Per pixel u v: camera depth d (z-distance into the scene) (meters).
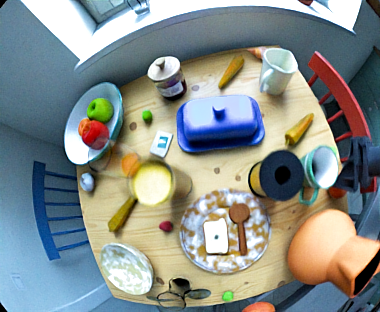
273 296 0.745
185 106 0.305
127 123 0.392
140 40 0.321
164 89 0.326
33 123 0.386
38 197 0.336
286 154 0.213
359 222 0.228
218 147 0.320
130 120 0.392
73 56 0.263
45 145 0.544
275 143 0.315
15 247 0.146
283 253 0.259
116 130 0.326
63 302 0.207
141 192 0.203
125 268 0.301
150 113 0.362
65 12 0.150
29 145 0.421
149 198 0.200
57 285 0.262
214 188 0.320
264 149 0.318
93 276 0.539
